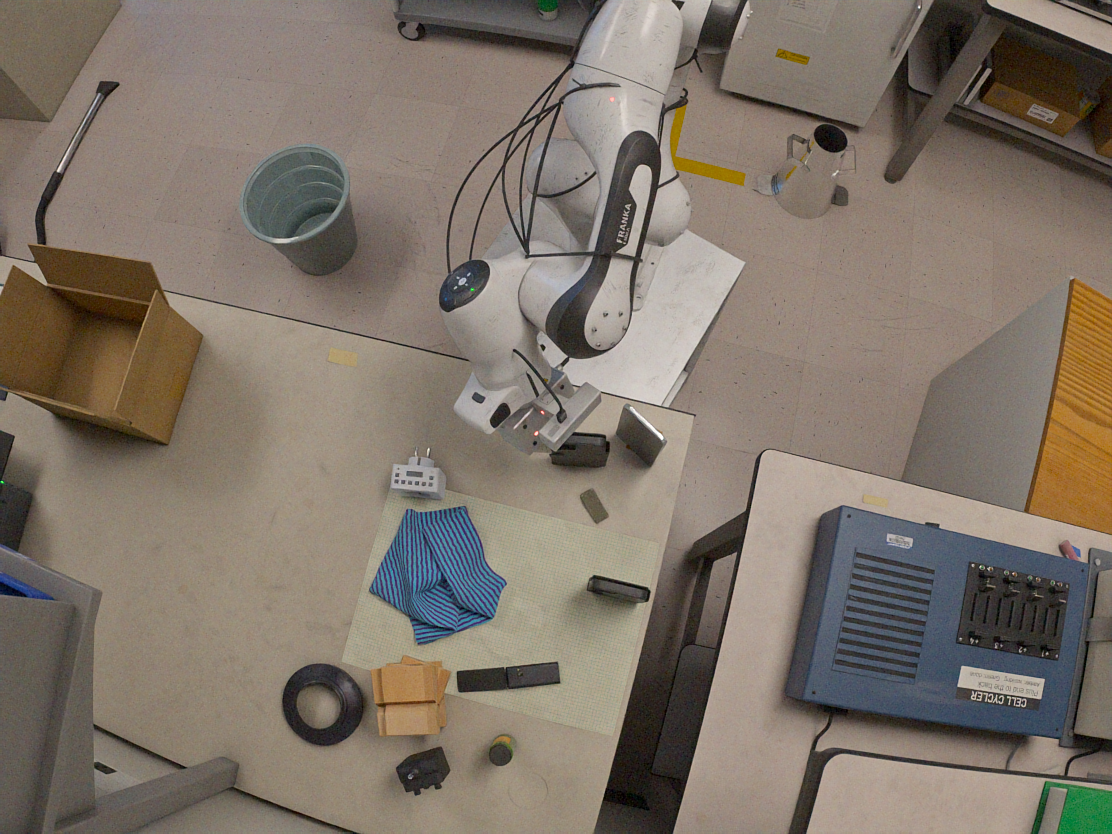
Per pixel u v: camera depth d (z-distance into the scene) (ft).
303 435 3.931
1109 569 3.555
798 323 7.225
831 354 7.145
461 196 7.592
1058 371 4.421
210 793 3.157
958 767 1.911
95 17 8.122
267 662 3.632
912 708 3.233
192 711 3.558
